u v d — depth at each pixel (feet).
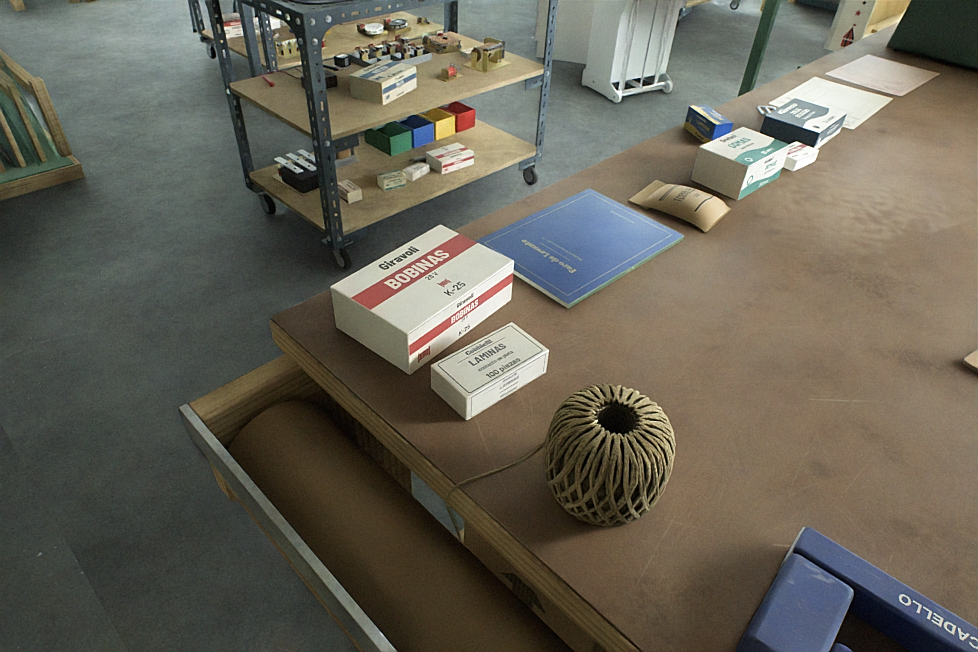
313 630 4.059
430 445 1.703
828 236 2.624
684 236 2.571
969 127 3.607
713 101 11.443
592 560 1.472
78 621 4.033
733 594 1.425
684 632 1.355
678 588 1.430
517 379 1.842
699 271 2.387
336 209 6.492
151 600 4.156
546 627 1.598
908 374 2.007
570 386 1.896
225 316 6.337
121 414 5.325
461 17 14.753
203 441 1.856
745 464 1.705
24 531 4.482
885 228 2.697
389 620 1.564
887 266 2.474
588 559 1.473
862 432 1.812
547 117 10.533
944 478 1.701
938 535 1.566
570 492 1.462
